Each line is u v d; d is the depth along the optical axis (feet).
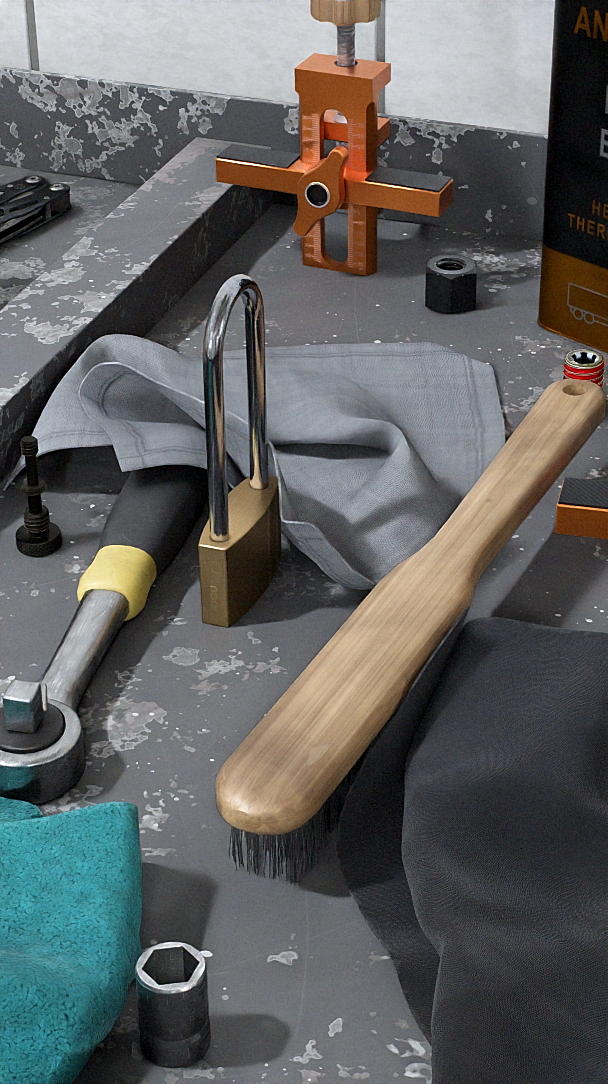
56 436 2.542
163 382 2.689
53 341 2.709
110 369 2.612
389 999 1.836
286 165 3.021
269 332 2.940
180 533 2.410
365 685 2.033
